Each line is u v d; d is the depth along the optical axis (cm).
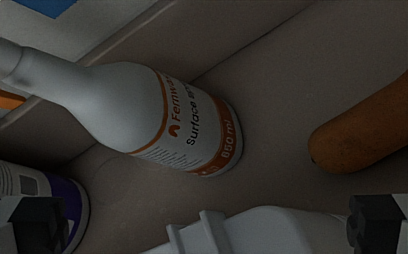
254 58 56.9
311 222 21.6
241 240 22.0
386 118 39.5
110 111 44.8
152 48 55.7
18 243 14.8
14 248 14.8
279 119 51.8
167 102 47.7
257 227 21.7
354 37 50.3
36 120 61.3
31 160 67.2
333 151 41.6
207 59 58.6
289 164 49.1
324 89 50.1
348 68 49.4
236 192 51.4
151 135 46.0
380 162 43.9
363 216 14.8
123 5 53.0
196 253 22.5
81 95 44.1
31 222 14.5
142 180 59.7
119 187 61.5
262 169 50.7
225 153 51.1
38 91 42.8
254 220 21.9
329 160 42.0
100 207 62.1
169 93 48.7
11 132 62.2
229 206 51.2
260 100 54.1
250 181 50.9
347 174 45.3
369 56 48.5
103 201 62.2
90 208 63.0
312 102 50.3
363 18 50.6
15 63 40.6
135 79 46.8
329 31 52.4
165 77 50.3
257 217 21.9
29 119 61.0
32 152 66.0
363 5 51.2
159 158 48.7
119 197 60.8
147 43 55.0
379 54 48.0
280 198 48.2
